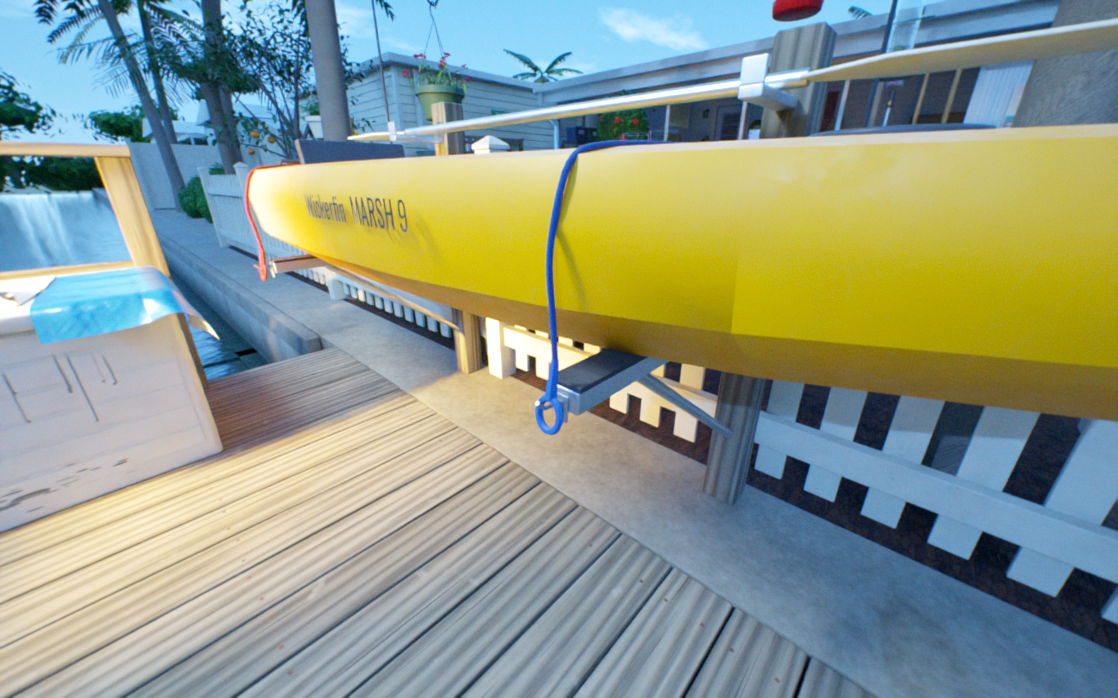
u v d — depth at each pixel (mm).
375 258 702
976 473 892
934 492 920
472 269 550
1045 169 273
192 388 1303
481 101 7926
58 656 806
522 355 1861
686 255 380
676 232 376
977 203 289
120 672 780
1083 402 334
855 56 5007
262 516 1139
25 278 1452
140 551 1033
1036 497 1197
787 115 831
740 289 369
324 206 751
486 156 537
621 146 470
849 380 425
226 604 904
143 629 854
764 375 484
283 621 869
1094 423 758
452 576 966
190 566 992
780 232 337
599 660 808
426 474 1299
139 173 11826
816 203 327
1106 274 267
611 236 410
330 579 960
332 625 862
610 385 556
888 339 337
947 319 314
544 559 1007
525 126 8819
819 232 326
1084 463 780
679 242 378
